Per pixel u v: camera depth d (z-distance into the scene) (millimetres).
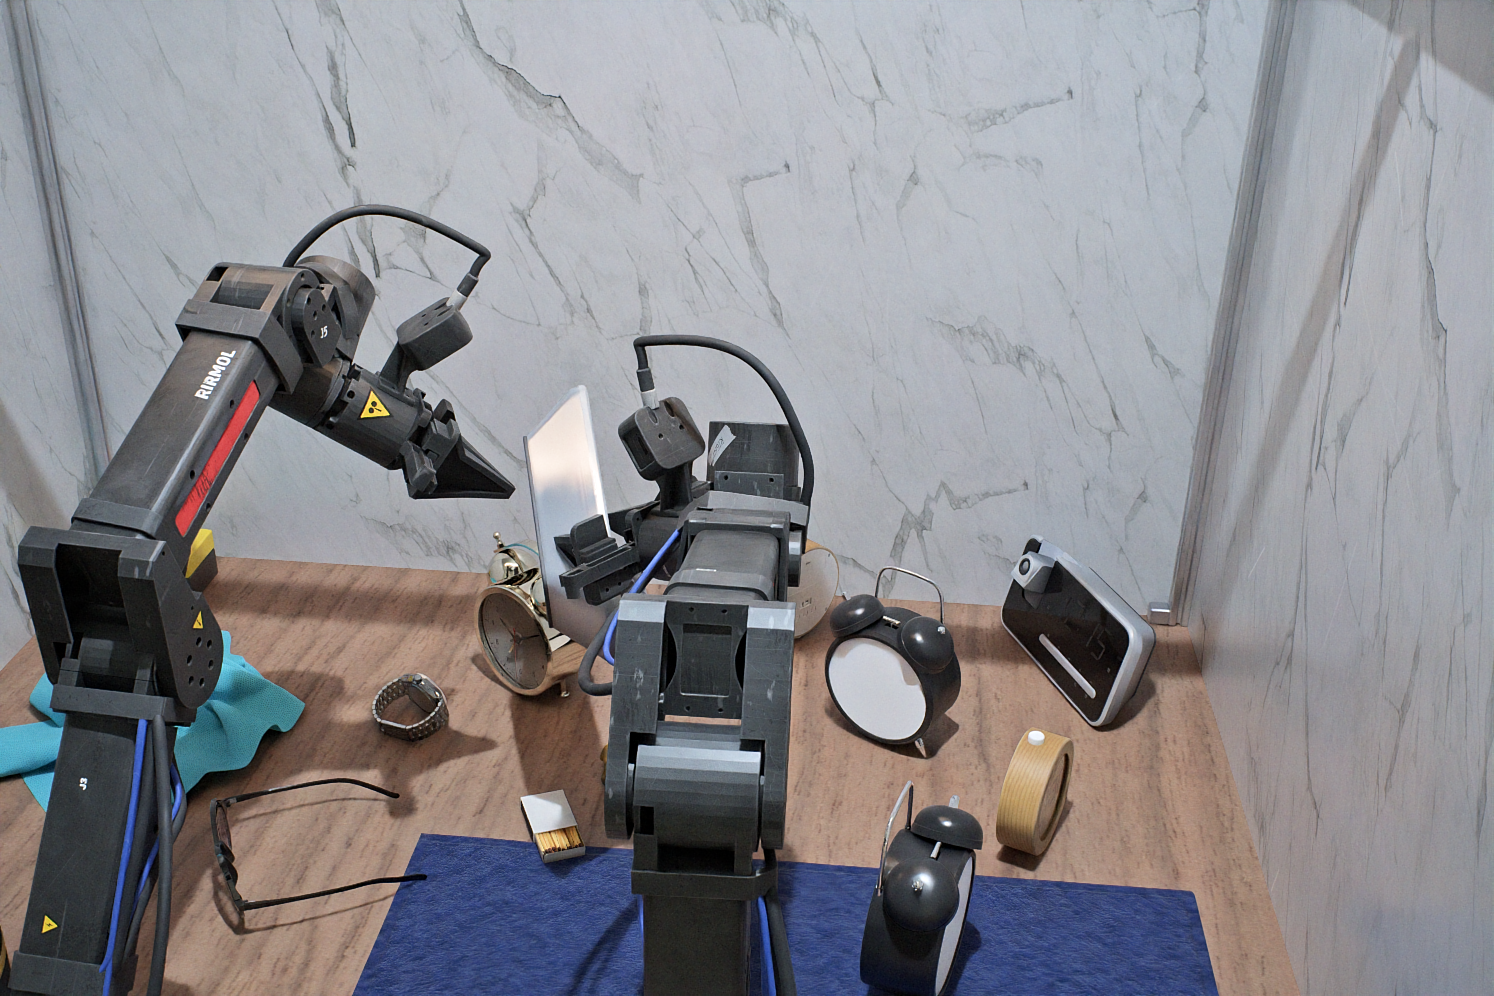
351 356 1122
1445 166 967
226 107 1483
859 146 1448
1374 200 1100
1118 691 1433
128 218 1542
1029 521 1609
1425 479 969
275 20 1441
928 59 1407
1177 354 1513
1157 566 1619
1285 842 1225
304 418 1109
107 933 897
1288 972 1183
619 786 732
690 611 755
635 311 1541
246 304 1026
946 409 1560
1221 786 1386
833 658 1420
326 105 1474
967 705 1490
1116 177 1441
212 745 1404
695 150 1463
